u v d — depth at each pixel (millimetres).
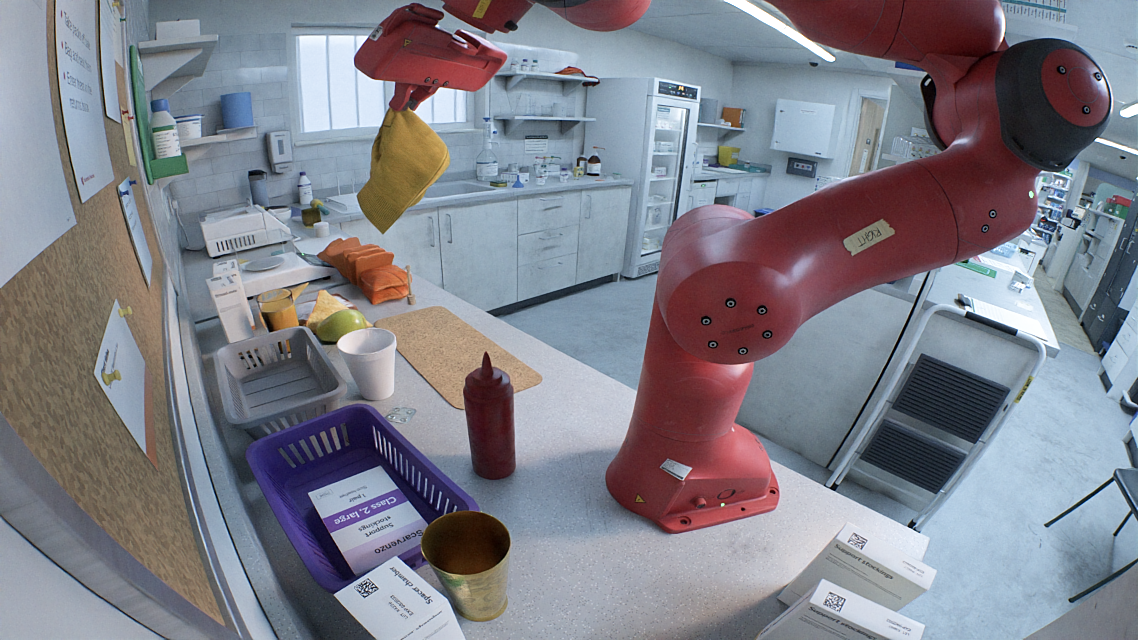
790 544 446
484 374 481
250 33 1632
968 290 1316
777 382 1727
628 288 3425
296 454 563
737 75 4298
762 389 1792
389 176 488
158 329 427
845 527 322
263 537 413
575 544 460
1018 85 194
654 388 434
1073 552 992
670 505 470
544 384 756
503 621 366
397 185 493
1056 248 4864
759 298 276
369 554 400
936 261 297
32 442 89
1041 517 1205
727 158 4590
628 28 3140
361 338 696
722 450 460
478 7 354
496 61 479
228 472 437
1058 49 163
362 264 1063
